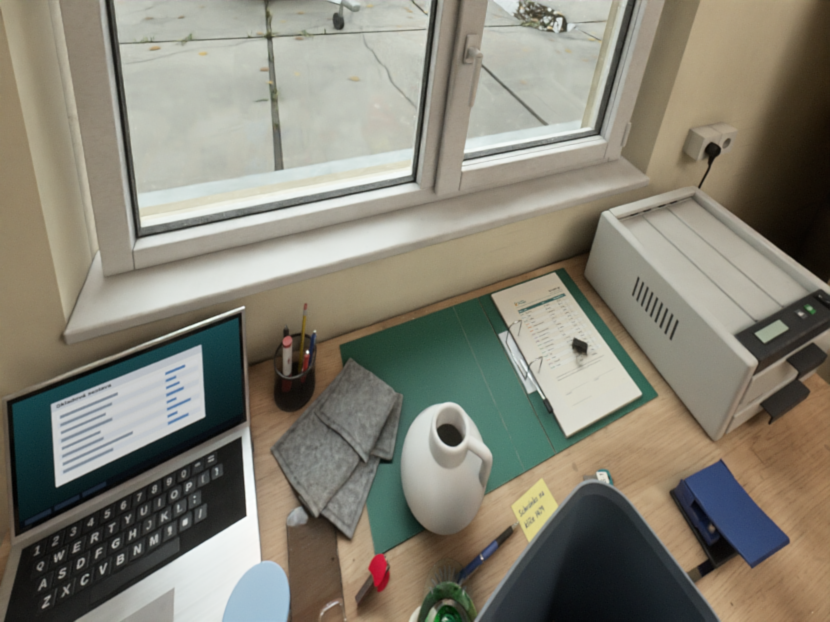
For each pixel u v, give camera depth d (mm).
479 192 1094
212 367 733
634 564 508
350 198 959
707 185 1422
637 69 1158
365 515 684
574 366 924
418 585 622
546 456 779
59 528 626
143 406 683
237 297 787
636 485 756
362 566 633
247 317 836
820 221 1921
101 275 775
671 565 475
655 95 1212
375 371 880
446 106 951
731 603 639
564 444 799
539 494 730
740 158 1454
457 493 643
